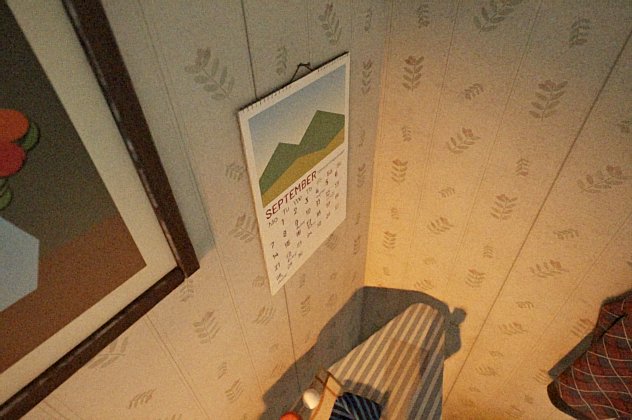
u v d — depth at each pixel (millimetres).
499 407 1249
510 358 1083
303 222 749
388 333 1031
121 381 499
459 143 805
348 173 870
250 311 721
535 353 1012
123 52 345
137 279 445
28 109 292
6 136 287
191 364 620
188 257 493
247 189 575
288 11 507
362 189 982
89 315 408
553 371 1008
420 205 970
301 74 583
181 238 469
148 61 368
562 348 946
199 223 513
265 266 706
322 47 603
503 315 1006
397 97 835
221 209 541
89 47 304
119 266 416
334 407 882
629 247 711
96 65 314
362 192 990
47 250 344
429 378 930
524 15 608
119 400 509
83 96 322
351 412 855
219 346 673
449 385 1362
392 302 1291
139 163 381
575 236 762
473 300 1044
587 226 736
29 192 314
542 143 701
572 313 870
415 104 818
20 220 316
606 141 637
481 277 979
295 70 567
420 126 841
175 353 574
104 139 350
